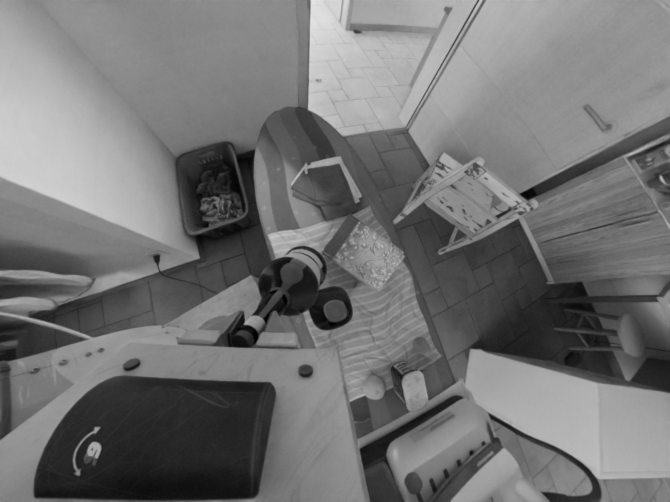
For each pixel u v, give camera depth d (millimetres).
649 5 453
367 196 651
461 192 927
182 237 1043
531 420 821
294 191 612
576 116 727
